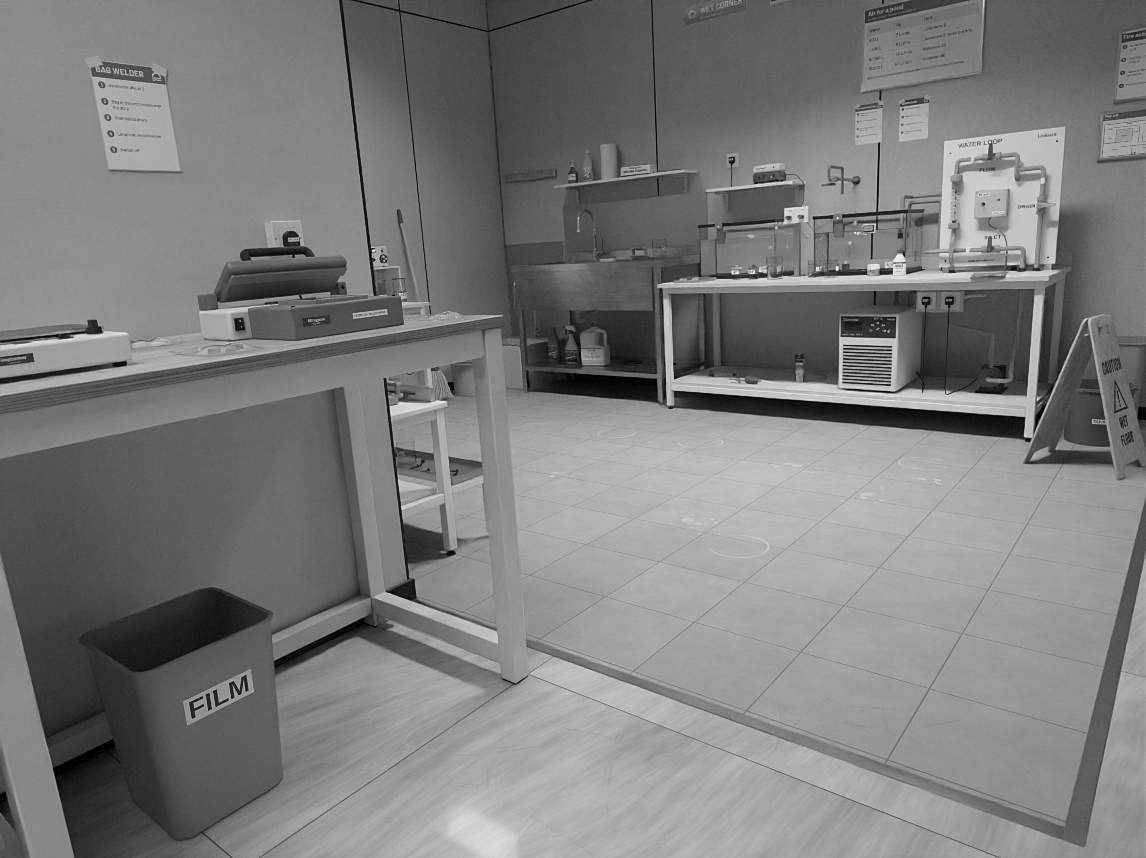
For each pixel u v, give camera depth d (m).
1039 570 2.308
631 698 1.797
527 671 1.909
